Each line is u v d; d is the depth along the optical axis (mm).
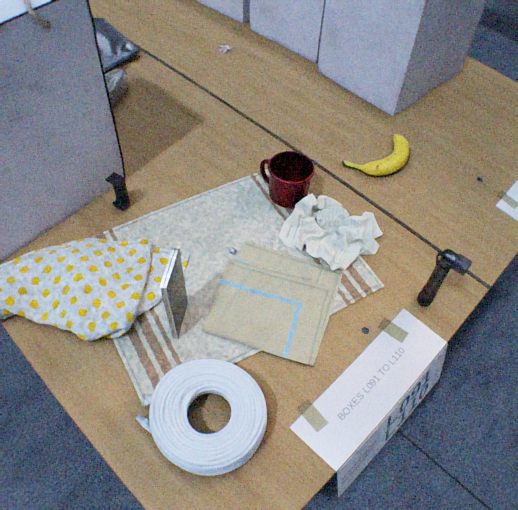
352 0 1066
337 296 881
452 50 1193
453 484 1361
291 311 856
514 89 1290
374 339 838
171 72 1262
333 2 1109
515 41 2827
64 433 1413
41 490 1312
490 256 949
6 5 661
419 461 1401
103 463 1369
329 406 766
